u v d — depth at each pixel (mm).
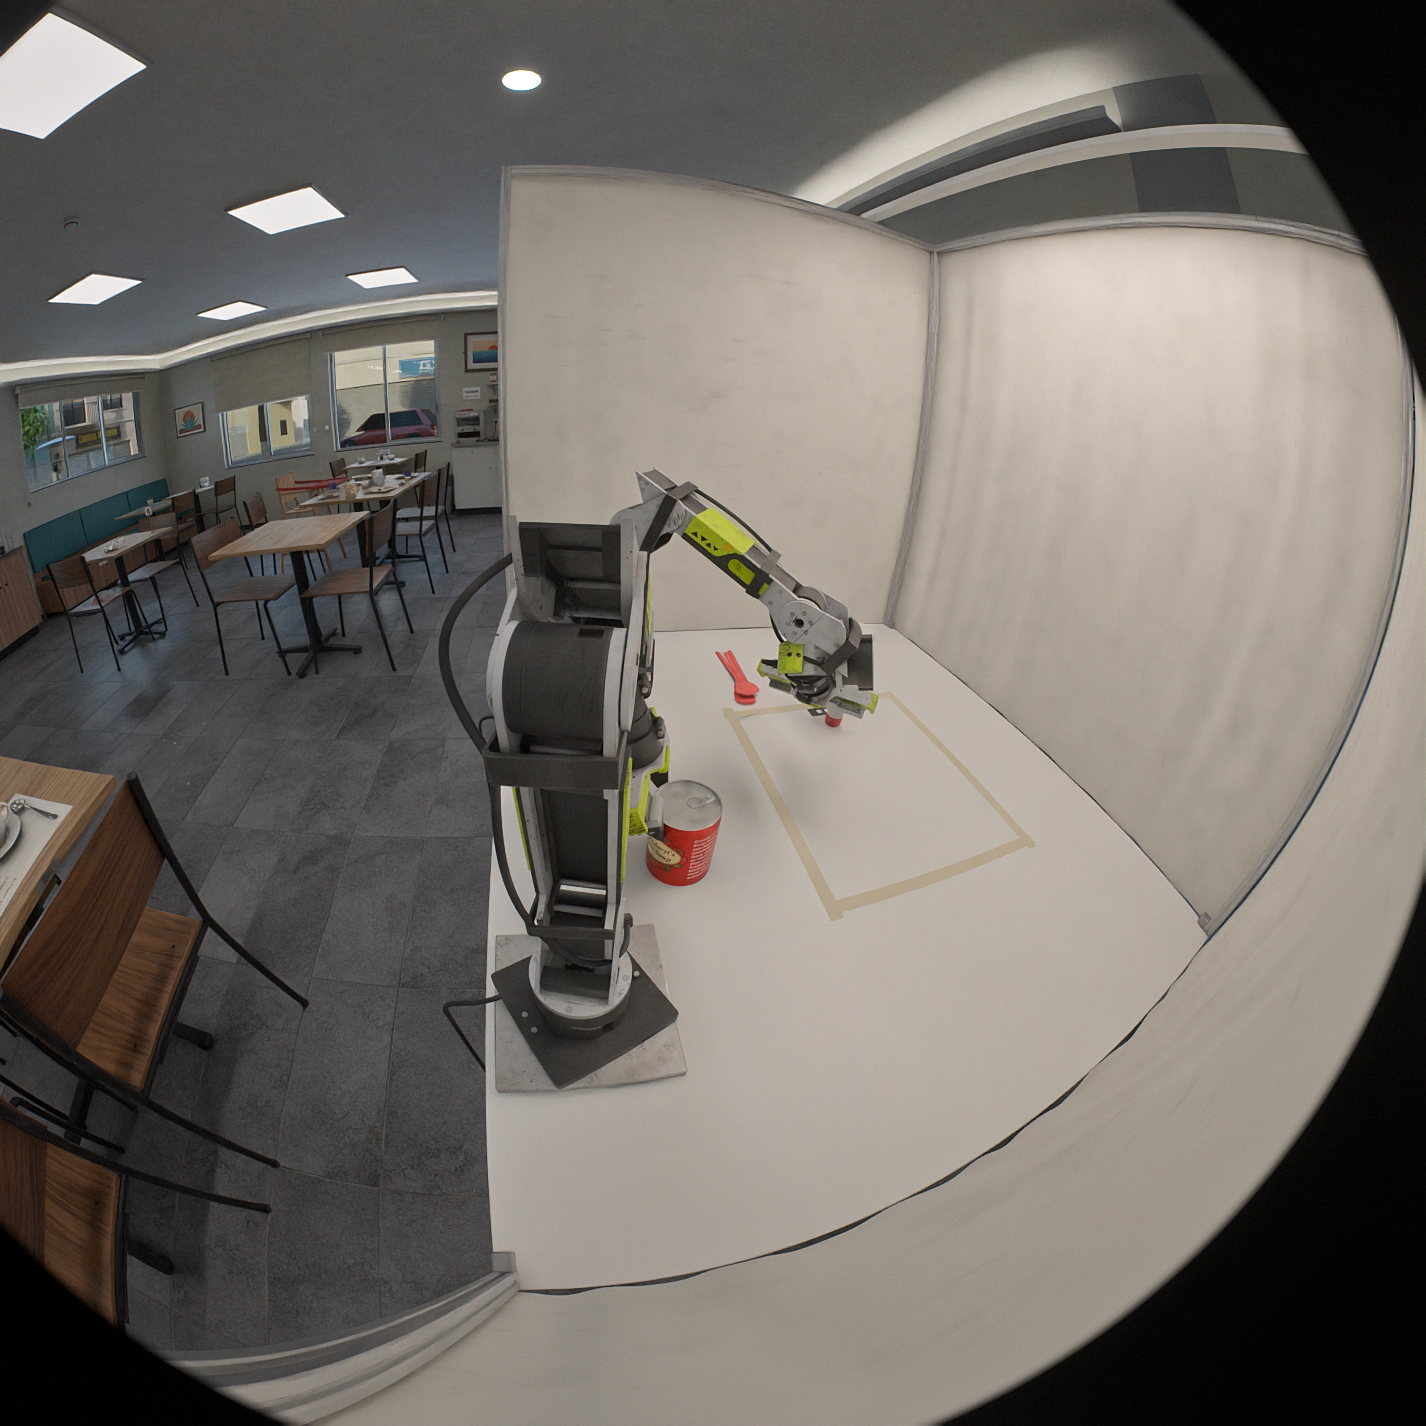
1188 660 444
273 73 683
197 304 2960
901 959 454
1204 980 156
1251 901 189
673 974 469
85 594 3312
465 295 4945
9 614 2288
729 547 572
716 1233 210
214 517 5594
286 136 1127
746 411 1034
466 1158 649
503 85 1140
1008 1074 284
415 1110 734
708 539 581
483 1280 137
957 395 949
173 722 1910
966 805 675
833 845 631
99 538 3803
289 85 790
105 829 453
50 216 665
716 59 962
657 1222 225
